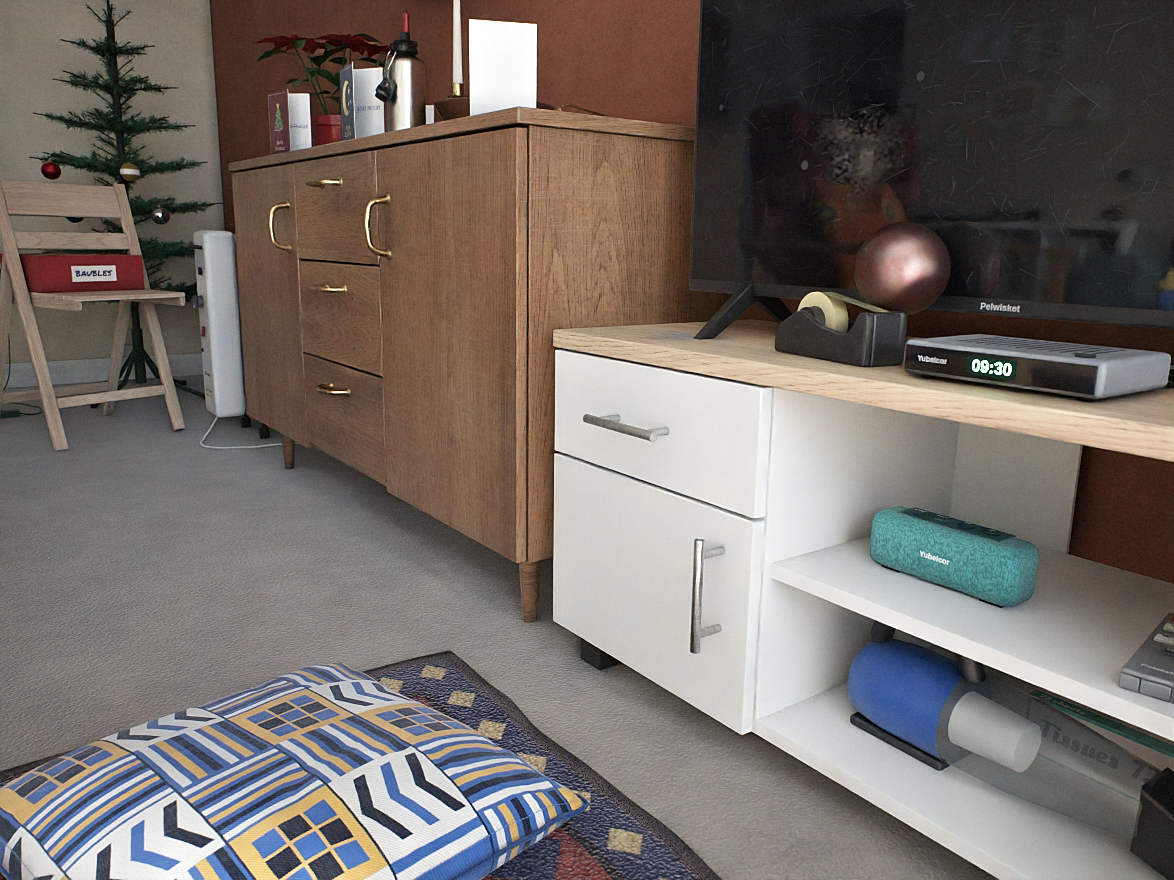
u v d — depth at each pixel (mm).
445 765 884
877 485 1126
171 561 1759
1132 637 850
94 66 3636
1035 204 902
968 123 949
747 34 1178
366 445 1804
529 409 1337
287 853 758
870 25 1030
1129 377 761
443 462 1537
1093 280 866
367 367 1756
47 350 3715
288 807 804
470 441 1451
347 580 1679
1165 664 755
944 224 984
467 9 2170
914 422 1149
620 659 1236
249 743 898
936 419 1177
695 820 1002
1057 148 879
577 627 1314
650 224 1410
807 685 1113
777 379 952
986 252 949
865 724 1036
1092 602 932
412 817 820
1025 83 897
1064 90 868
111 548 1824
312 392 2024
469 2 2159
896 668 994
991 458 1179
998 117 923
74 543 1849
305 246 1958
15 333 3638
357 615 1525
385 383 1696
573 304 1350
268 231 2147
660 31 1642
